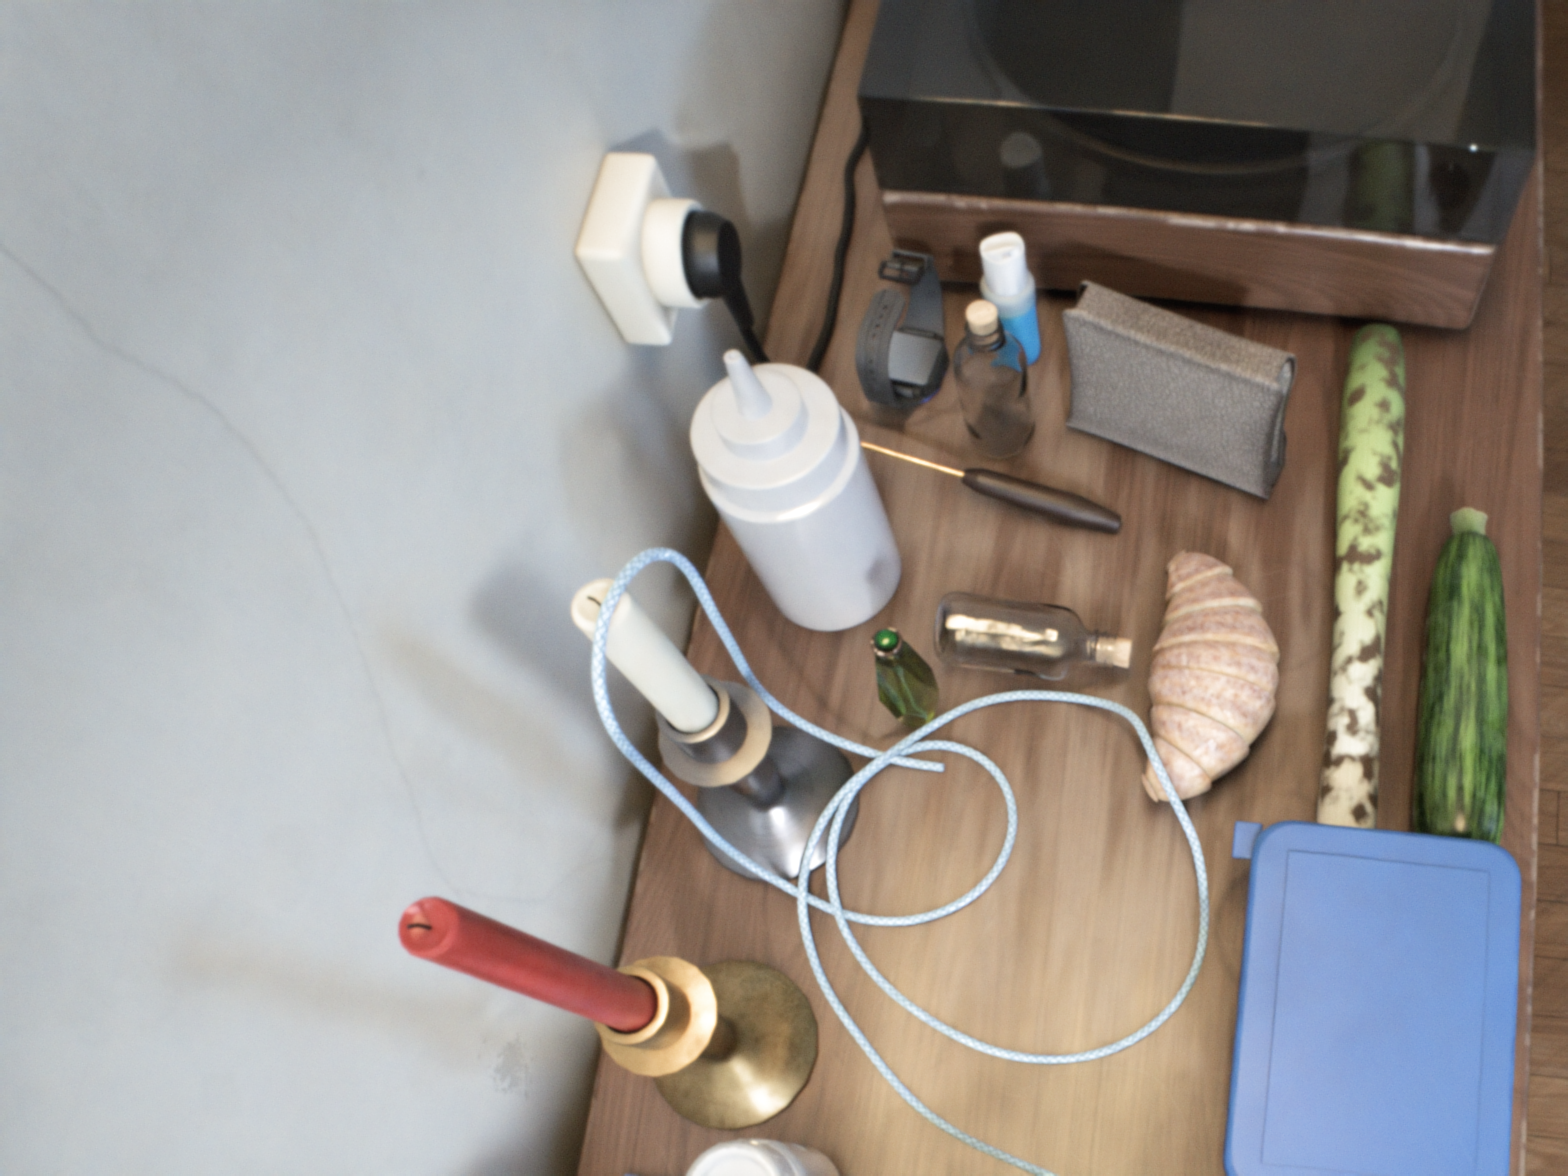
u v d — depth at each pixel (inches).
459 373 17.28
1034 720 24.92
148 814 12.70
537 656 20.59
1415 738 24.86
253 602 13.87
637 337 21.87
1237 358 22.36
